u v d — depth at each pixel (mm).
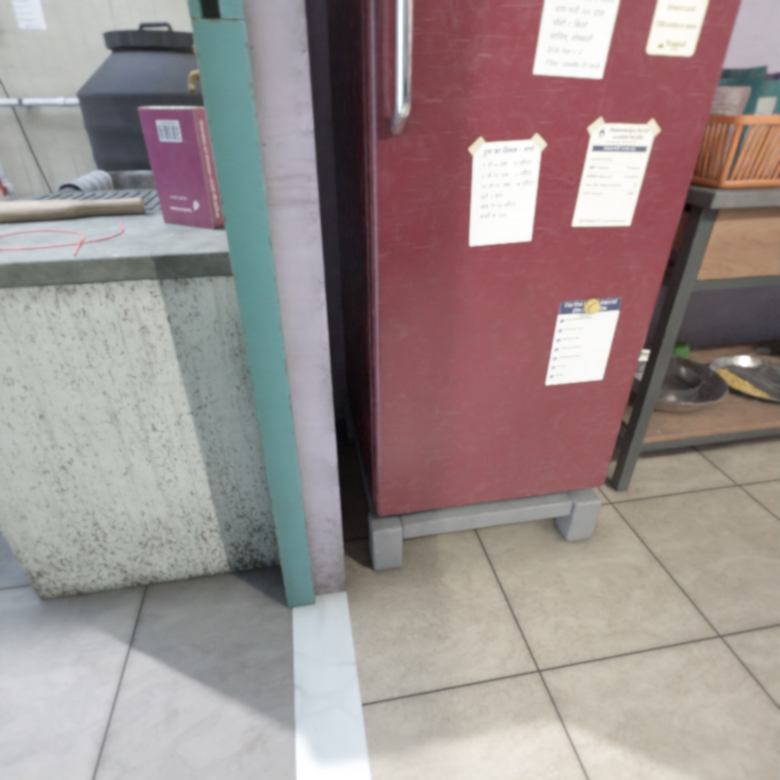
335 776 816
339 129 1067
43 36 2096
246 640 1022
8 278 766
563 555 1207
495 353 915
